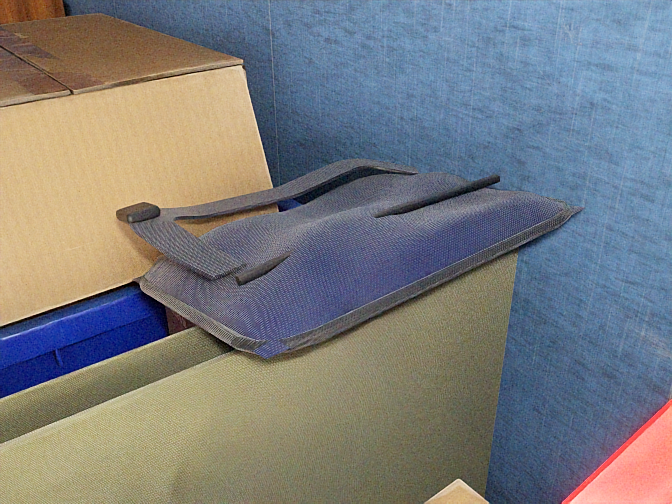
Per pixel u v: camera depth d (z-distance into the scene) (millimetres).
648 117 429
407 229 397
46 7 1332
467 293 476
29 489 329
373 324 430
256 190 573
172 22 988
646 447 123
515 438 630
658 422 128
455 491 383
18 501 328
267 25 774
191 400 367
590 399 539
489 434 576
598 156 467
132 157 514
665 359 471
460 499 377
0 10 1287
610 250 482
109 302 513
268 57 793
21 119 470
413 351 466
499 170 547
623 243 472
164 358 388
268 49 787
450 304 469
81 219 495
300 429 429
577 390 548
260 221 448
